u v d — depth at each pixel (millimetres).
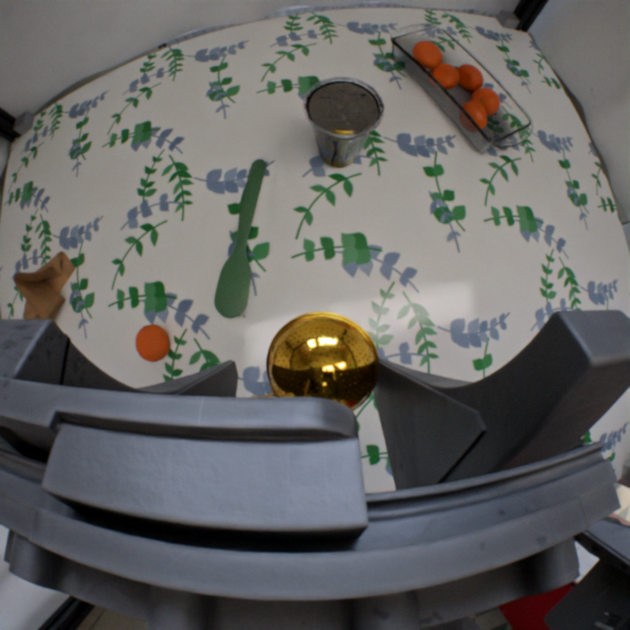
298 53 476
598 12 254
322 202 464
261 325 458
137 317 459
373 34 478
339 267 461
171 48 480
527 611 787
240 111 472
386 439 126
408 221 463
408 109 471
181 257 462
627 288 457
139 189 467
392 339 456
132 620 628
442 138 468
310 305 459
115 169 469
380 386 134
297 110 471
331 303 459
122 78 479
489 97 416
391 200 464
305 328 128
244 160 468
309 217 464
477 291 458
